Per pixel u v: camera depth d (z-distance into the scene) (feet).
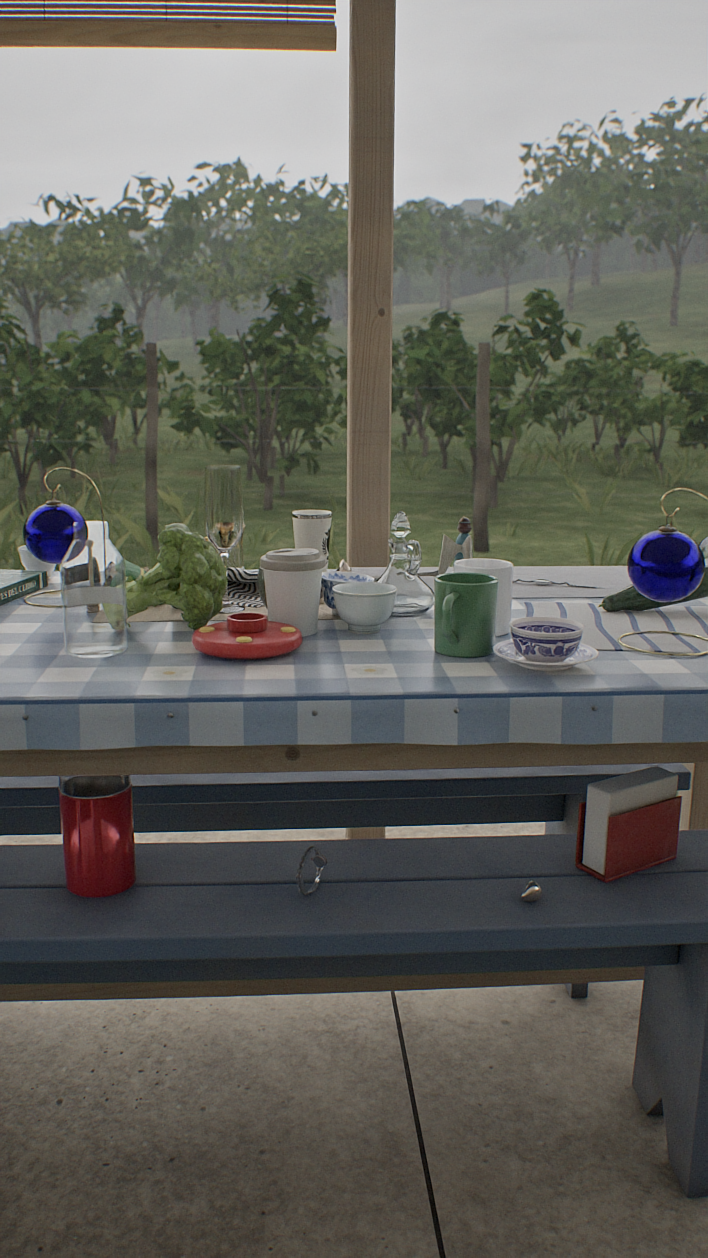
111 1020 5.899
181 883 4.510
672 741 3.927
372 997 6.160
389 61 6.783
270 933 4.100
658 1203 4.547
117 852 4.354
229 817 6.104
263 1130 5.023
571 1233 4.385
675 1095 4.734
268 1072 5.463
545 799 6.242
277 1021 5.915
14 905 4.286
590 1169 4.763
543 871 4.637
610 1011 6.017
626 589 5.164
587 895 4.415
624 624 4.916
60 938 4.044
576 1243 4.330
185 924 4.158
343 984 5.472
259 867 4.661
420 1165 4.795
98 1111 5.136
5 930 4.086
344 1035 5.790
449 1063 5.548
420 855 4.793
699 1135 4.510
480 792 5.760
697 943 4.491
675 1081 4.736
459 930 4.144
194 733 3.787
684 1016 4.635
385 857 4.771
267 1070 5.480
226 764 4.071
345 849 4.851
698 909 4.291
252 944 4.096
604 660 4.280
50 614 5.060
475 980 5.526
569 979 5.568
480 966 4.640
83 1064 5.501
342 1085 5.364
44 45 6.670
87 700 3.743
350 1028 5.855
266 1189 4.638
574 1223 4.440
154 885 4.499
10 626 4.806
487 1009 6.042
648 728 3.913
